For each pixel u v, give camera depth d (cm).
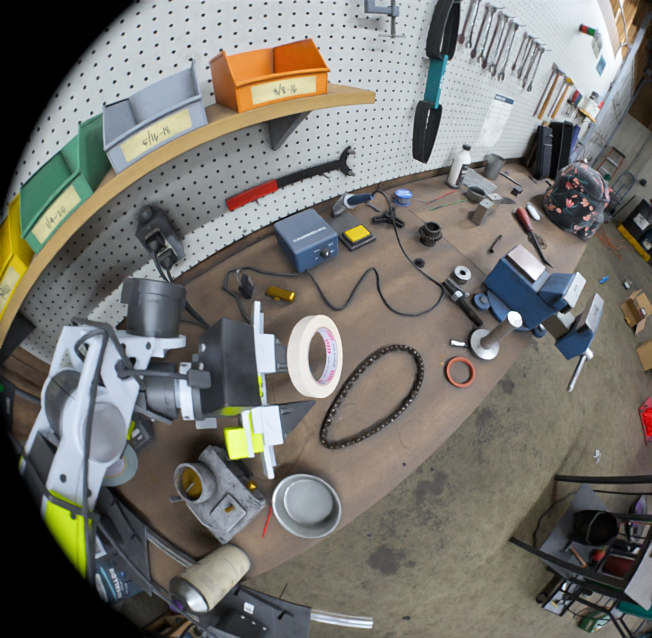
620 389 156.5
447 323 49.5
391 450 35.6
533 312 46.0
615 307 212.7
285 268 49.9
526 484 111.6
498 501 105.4
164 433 27.1
